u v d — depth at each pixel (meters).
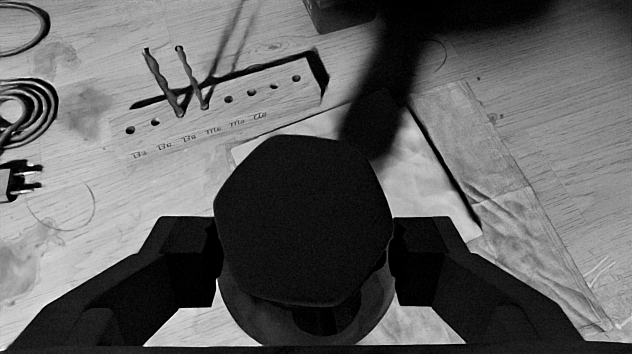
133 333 0.083
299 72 0.390
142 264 0.082
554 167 0.378
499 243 0.343
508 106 0.408
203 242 0.089
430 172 0.360
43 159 0.374
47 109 0.393
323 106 0.405
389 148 0.377
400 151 0.375
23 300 0.319
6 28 0.443
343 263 0.053
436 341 0.308
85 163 0.373
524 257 0.338
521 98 0.413
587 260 0.340
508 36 0.450
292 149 0.057
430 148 0.368
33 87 0.410
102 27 0.448
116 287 0.075
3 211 0.351
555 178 0.373
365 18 0.442
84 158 0.375
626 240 0.348
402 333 0.311
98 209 0.353
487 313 0.081
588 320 0.316
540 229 0.349
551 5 0.474
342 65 0.428
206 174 0.370
